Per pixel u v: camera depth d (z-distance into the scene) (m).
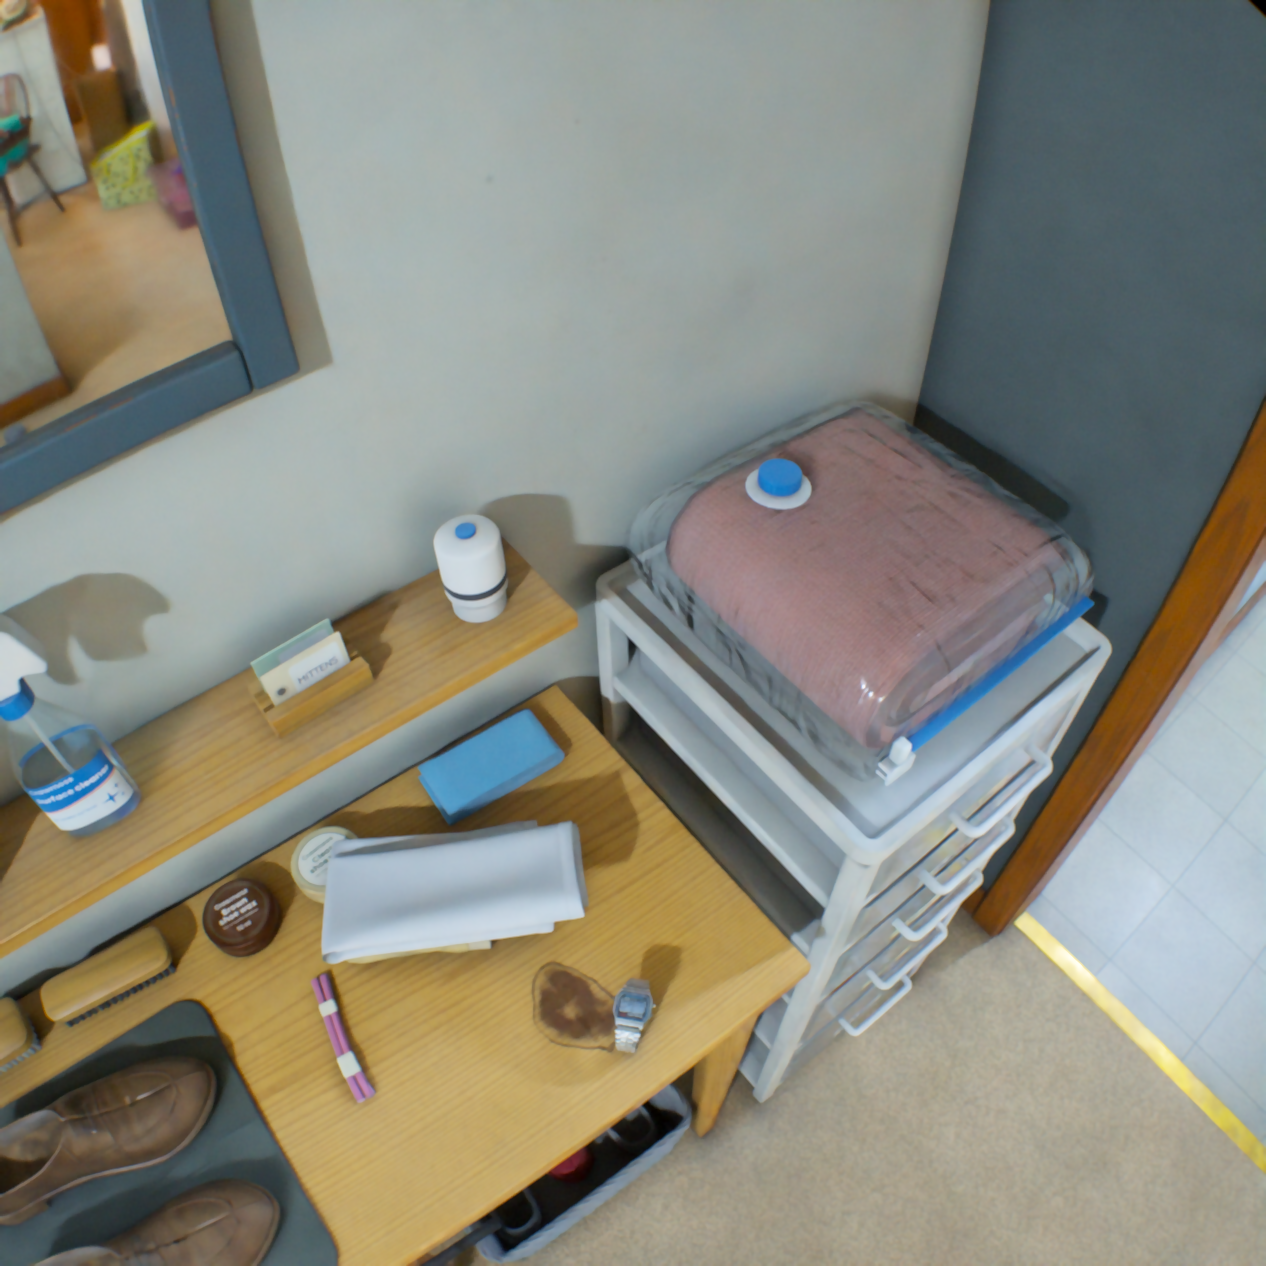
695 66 0.642
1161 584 0.975
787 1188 1.329
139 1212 0.655
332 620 0.784
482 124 0.576
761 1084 1.350
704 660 0.891
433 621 0.781
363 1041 0.771
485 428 0.757
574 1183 1.340
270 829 0.900
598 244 0.705
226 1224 0.626
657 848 0.894
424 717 0.946
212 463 0.617
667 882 0.870
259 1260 0.629
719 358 0.880
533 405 0.774
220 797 0.670
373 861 0.817
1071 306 0.899
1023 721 0.816
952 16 0.752
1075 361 0.932
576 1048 0.768
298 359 0.609
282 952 0.825
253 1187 0.663
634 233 0.719
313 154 0.520
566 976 0.810
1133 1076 1.401
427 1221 0.671
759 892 0.988
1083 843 1.706
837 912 0.836
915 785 0.794
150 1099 0.687
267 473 0.652
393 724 0.724
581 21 0.563
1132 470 0.938
